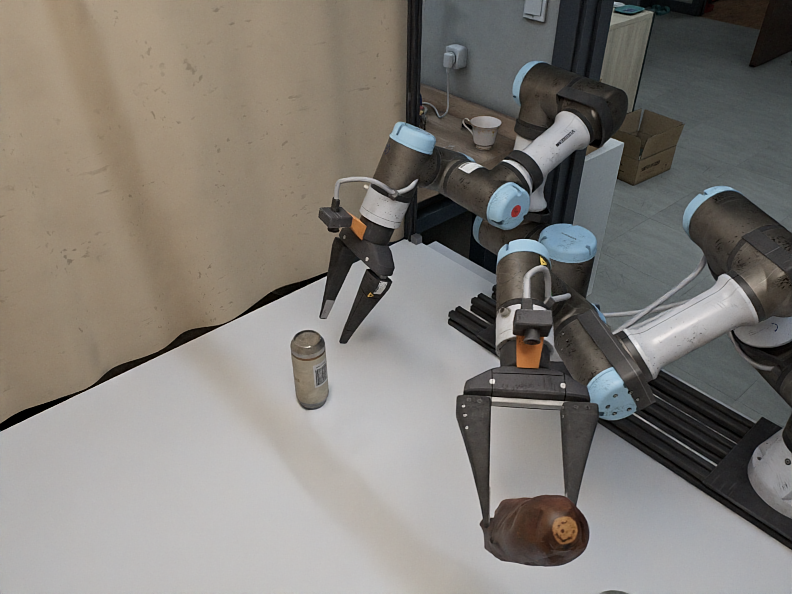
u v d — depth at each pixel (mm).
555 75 1003
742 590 840
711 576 855
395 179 926
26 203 930
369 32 1207
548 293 740
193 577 853
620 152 2386
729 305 702
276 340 1224
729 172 3795
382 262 948
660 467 994
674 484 970
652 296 2853
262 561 871
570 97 961
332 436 1041
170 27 952
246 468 991
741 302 696
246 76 1086
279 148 1189
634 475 982
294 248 1322
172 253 1146
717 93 4805
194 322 1243
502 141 2042
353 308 987
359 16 1178
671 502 945
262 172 1195
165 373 1154
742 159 3932
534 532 544
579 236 1054
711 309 707
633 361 702
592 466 995
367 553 880
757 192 3604
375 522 918
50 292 1008
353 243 990
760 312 696
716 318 705
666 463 988
